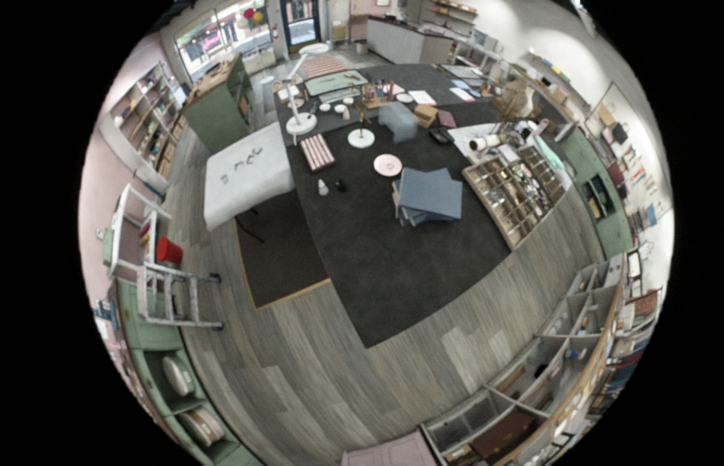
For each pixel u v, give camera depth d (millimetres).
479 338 1193
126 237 660
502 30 1711
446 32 2705
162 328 656
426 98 849
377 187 609
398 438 797
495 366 1077
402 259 525
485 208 607
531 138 841
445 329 1229
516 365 966
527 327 1204
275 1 1480
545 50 1250
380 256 525
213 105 1167
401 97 825
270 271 1323
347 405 948
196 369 804
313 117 704
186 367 701
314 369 1059
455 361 1121
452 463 342
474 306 1300
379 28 2336
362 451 661
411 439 711
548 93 1571
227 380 864
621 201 973
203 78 1210
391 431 840
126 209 699
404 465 418
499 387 872
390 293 487
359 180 616
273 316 1189
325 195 588
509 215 598
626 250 909
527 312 1264
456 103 866
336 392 993
